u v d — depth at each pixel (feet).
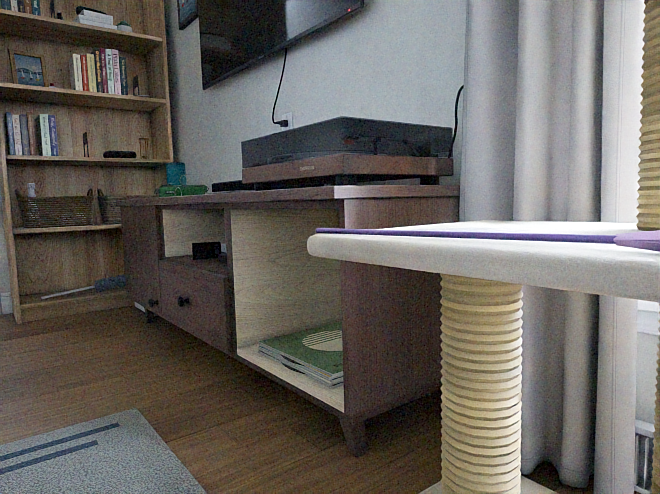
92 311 7.876
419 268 1.548
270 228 4.338
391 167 3.151
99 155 8.576
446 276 1.617
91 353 5.637
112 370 5.033
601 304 2.491
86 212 7.755
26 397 4.382
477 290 1.533
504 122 3.023
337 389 3.231
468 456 1.610
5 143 7.718
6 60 7.657
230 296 4.209
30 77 7.411
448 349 1.639
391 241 1.660
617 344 2.411
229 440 3.478
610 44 2.356
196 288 4.692
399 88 4.211
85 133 7.960
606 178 2.415
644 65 1.701
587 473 2.734
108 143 8.655
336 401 3.057
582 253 1.152
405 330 3.214
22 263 7.964
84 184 8.458
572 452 2.728
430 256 1.492
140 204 5.872
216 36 6.599
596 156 2.576
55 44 8.055
